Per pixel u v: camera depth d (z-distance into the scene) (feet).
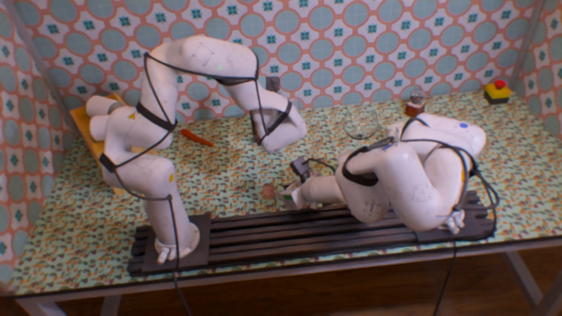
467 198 4.042
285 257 3.797
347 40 4.900
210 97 5.279
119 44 4.710
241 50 3.263
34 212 4.398
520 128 4.935
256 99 3.626
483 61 5.242
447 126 3.242
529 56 5.092
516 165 4.498
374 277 6.463
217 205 4.393
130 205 4.485
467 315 5.915
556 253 6.536
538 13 4.801
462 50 5.112
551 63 4.707
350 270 6.584
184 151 5.080
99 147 4.412
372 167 2.591
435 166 2.691
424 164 2.820
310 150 4.923
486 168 4.498
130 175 3.177
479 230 3.736
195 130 5.371
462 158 2.660
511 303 5.997
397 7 4.677
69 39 4.624
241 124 5.393
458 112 5.244
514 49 5.161
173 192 3.367
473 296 6.117
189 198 4.497
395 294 6.230
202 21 4.607
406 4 4.662
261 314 6.154
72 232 4.267
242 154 4.960
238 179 4.655
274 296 6.352
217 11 4.545
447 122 3.270
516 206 4.093
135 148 4.422
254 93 3.604
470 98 5.440
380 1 4.615
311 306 6.189
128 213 4.402
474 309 5.972
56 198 4.647
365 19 4.743
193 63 3.045
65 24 4.509
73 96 5.112
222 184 4.616
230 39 4.775
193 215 4.115
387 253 3.813
